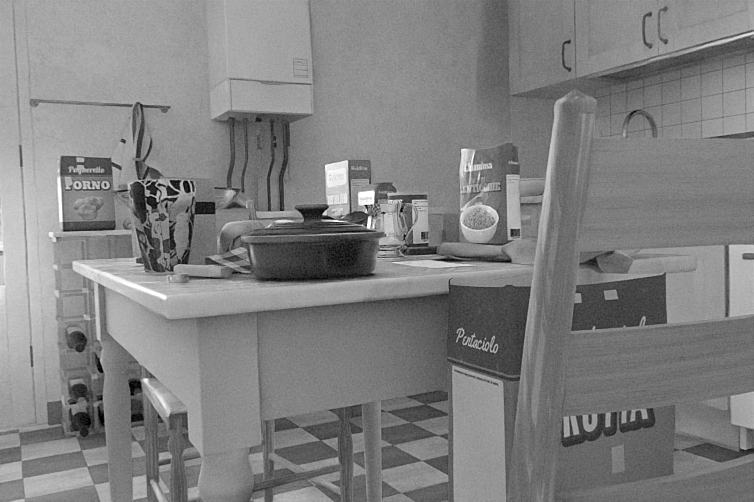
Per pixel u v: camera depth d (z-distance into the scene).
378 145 3.640
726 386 0.491
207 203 1.048
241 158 3.285
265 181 3.345
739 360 0.496
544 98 3.662
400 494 2.057
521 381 0.457
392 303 0.750
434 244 3.394
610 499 0.487
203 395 0.641
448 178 3.859
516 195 1.028
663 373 0.471
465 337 0.647
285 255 0.691
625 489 0.490
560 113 0.411
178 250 0.857
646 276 0.694
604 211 0.428
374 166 3.632
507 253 0.884
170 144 3.125
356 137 3.577
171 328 0.796
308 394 0.705
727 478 0.525
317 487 2.132
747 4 2.418
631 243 0.433
